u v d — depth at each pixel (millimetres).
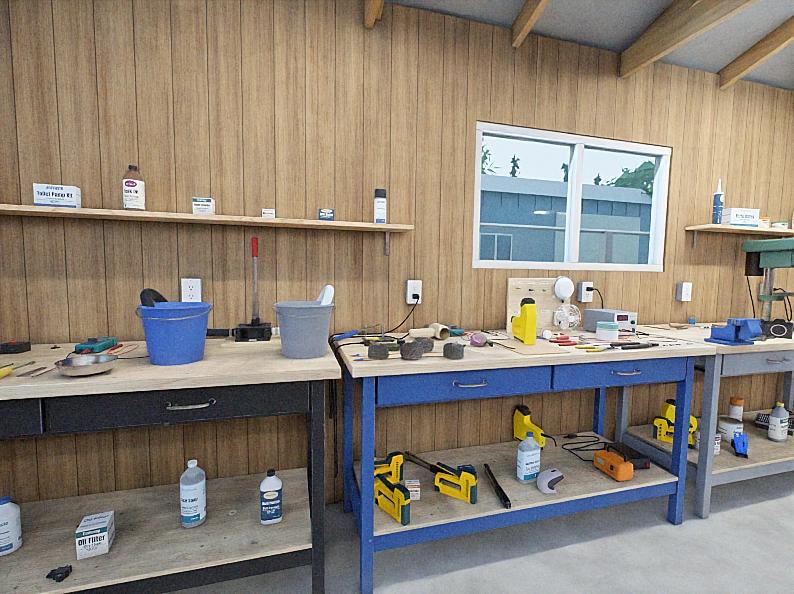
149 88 1589
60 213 1434
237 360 1325
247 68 1685
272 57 1710
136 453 1685
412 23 1872
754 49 2265
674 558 1612
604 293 2330
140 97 1583
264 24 1690
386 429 2005
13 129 1476
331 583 1457
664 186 2412
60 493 1617
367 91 1838
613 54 2210
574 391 2326
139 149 1597
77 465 1626
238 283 1746
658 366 1709
